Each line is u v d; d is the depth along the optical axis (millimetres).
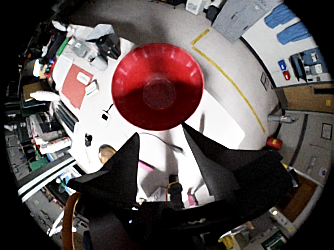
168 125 245
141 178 411
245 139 1361
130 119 229
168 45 190
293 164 640
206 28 966
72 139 344
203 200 1559
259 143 1436
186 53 196
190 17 902
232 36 885
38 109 199
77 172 381
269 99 1287
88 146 344
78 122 328
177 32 969
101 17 702
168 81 339
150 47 195
